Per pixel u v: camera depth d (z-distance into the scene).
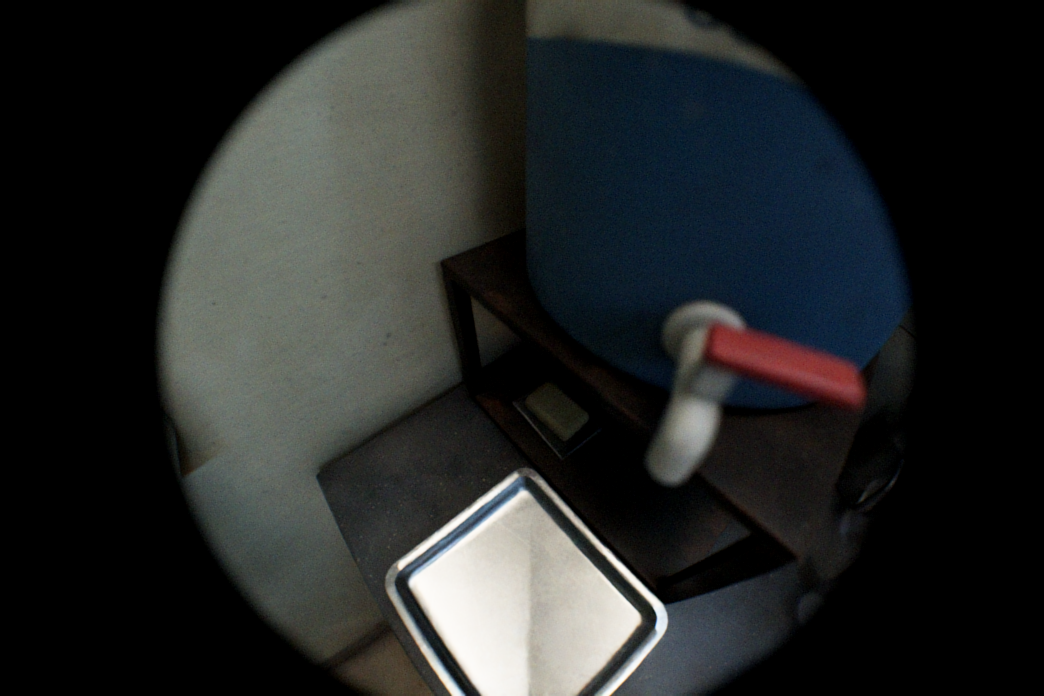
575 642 0.245
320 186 0.211
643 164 0.115
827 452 0.161
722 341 0.096
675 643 0.245
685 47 0.084
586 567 0.285
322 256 0.239
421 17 0.184
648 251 0.133
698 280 0.129
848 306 0.117
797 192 0.094
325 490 0.326
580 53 0.109
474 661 0.234
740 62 0.078
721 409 0.180
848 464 0.319
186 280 0.179
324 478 0.335
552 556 0.292
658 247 0.130
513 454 0.362
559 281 0.186
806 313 0.122
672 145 0.104
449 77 0.223
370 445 0.364
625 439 0.364
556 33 0.114
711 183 0.105
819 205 0.094
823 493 0.146
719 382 0.103
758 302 0.124
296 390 0.285
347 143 0.206
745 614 0.256
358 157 0.217
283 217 0.205
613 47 0.098
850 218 0.093
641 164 0.115
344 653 0.732
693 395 0.113
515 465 0.354
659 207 0.120
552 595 0.270
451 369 0.417
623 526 0.302
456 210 0.295
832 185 0.088
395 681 0.764
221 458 0.263
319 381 0.297
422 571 0.279
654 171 0.114
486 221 0.325
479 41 0.219
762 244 0.109
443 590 0.269
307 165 0.198
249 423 0.267
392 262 0.282
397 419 0.401
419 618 0.248
